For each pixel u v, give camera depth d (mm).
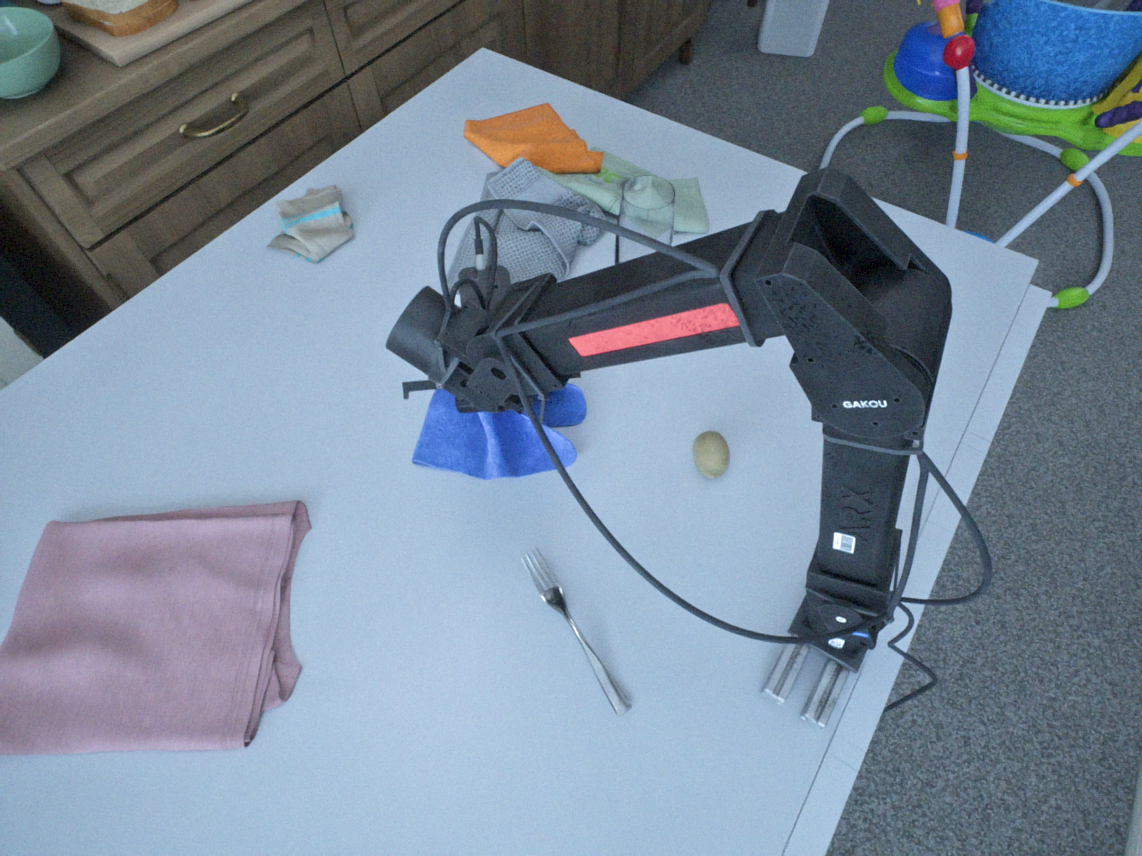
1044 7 1564
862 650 641
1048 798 1280
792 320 330
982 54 1741
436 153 1078
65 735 612
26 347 1058
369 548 720
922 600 545
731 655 664
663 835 582
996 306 914
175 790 598
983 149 2334
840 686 630
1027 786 1290
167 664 646
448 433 782
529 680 649
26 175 909
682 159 1076
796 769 611
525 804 594
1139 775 1300
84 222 987
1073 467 1664
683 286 370
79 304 1299
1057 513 1597
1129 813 1269
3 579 698
